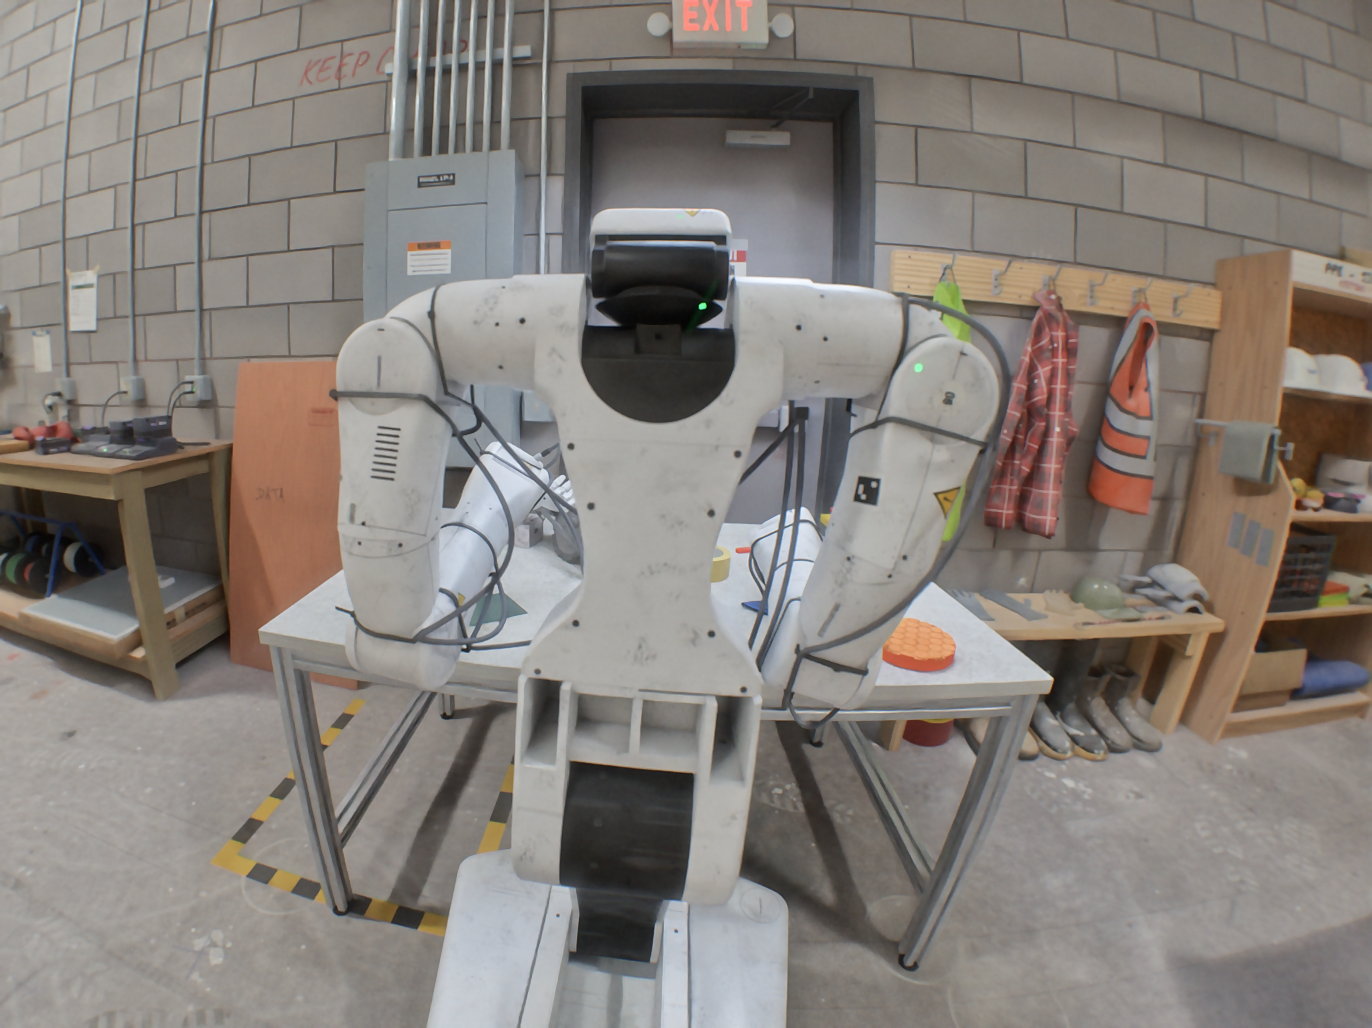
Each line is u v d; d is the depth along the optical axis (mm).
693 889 380
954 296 1457
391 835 1200
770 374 385
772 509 1941
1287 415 1314
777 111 1672
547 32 1568
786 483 489
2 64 1964
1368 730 1011
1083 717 1383
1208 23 1151
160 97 1844
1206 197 1279
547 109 1632
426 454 447
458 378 460
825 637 419
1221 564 1290
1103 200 1367
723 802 379
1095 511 1533
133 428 1618
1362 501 1056
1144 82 1257
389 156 1659
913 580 378
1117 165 1335
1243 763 1088
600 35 1561
